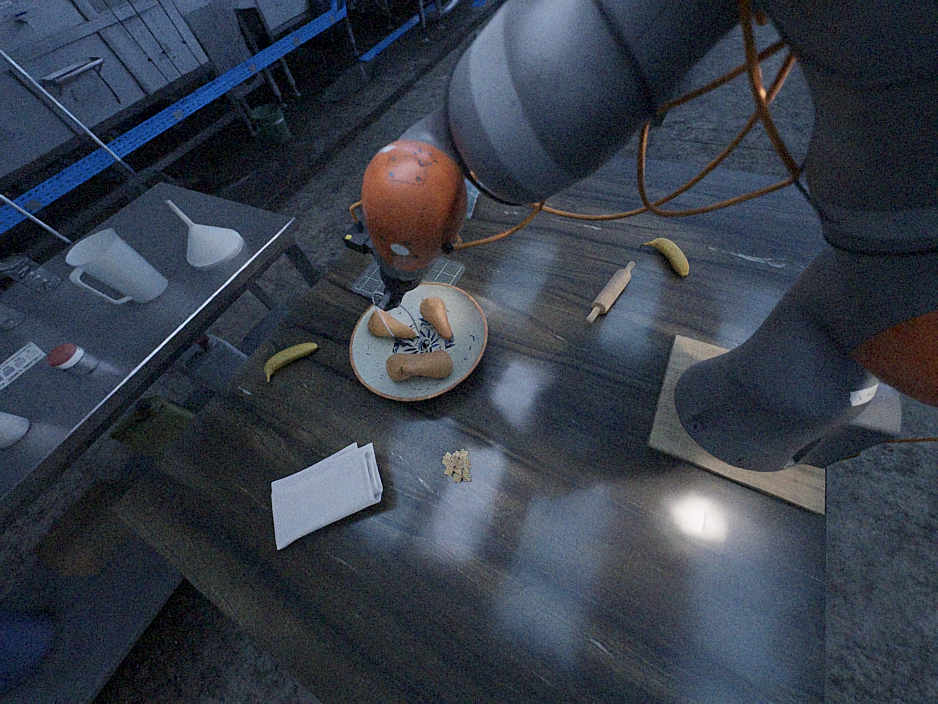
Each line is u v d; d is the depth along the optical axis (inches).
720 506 23.61
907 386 13.20
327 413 31.12
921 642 40.03
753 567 21.67
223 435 31.25
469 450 27.77
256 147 127.18
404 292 23.80
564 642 20.90
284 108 142.65
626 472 25.47
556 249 38.41
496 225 41.78
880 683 38.75
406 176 13.06
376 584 23.69
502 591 22.61
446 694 20.33
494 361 31.83
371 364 31.81
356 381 32.53
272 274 88.48
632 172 43.92
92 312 35.16
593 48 7.80
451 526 25.01
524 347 32.22
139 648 49.22
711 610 20.84
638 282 34.57
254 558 25.52
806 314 17.43
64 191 88.79
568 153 9.44
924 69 5.20
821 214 10.89
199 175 121.25
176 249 39.14
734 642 19.98
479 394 30.26
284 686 45.03
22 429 27.89
